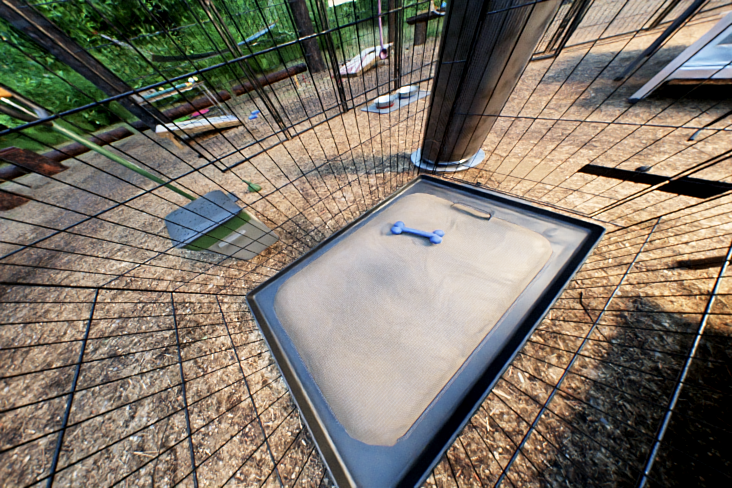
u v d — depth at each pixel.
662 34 0.785
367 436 0.283
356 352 0.357
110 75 2.452
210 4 0.780
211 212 0.488
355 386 0.321
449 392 0.318
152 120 2.917
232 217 0.472
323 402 0.345
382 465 0.282
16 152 2.277
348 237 0.576
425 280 0.425
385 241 0.523
